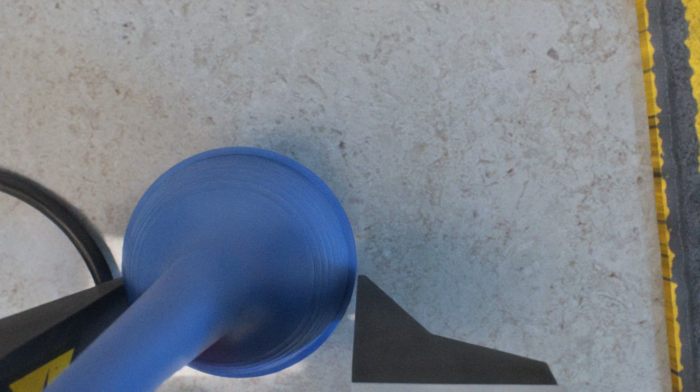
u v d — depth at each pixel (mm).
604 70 170
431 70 166
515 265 170
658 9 166
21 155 160
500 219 169
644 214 172
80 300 116
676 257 169
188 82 162
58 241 162
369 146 166
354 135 166
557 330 172
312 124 165
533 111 169
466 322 170
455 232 169
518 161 169
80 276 162
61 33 159
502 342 171
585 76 169
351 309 168
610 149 171
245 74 163
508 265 170
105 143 161
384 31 165
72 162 161
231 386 166
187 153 163
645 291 173
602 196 171
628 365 174
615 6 169
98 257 157
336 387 168
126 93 161
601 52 169
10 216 160
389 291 168
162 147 162
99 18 160
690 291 170
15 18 159
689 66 167
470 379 81
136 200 163
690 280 169
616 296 173
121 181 162
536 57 168
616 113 170
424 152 167
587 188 171
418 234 168
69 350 106
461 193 168
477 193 169
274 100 164
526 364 84
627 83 170
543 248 171
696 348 170
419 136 167
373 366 84
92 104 161
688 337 170
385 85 166
